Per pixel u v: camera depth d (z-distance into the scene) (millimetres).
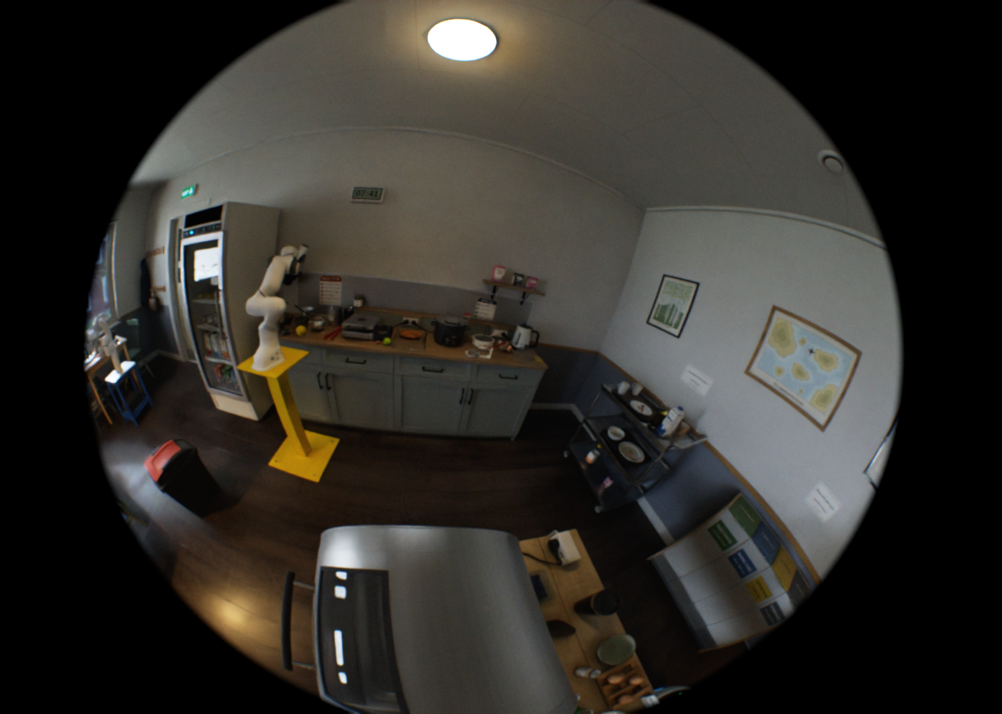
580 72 373
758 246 757
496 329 1957
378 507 1152
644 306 1884
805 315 499
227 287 827
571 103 634
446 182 1415
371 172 1231
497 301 1978
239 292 961
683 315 1456
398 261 1647
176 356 1175
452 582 187
